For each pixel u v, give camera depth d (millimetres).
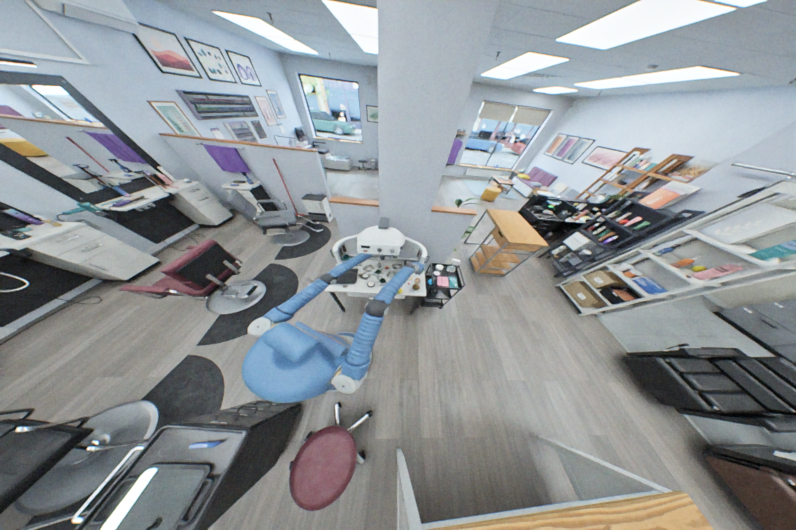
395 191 1469
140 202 2041
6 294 1526
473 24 745
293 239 2924
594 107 4396
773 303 2237
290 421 1219
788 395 1328
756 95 2343
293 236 2960
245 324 1832
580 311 2435
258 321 894
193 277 1315
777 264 1183
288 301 979
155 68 2262
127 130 2095
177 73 2459
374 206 1601
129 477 672
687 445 1467
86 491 1021
